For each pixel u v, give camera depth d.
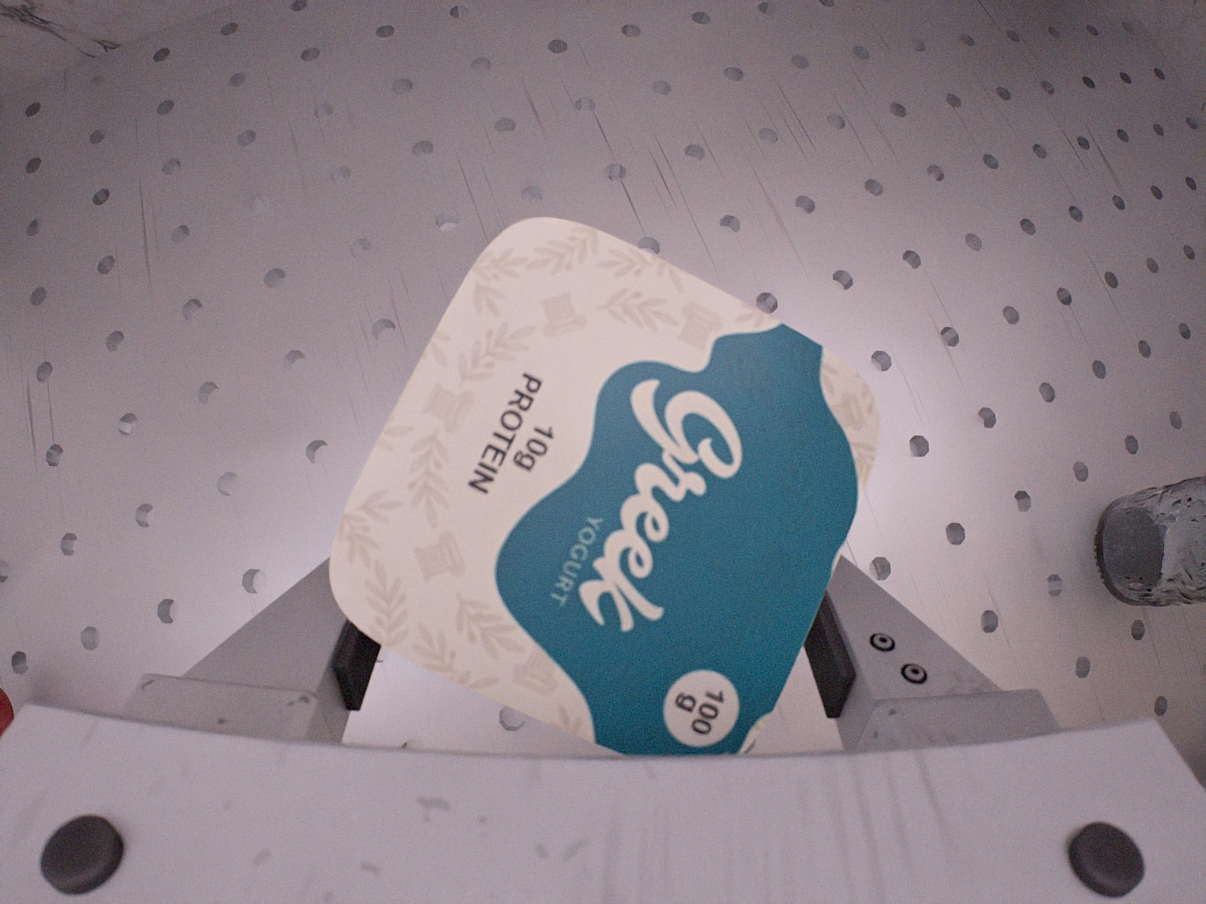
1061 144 0.409
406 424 0.085
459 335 0.087
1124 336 0.379
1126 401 0.369
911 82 0.406
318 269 0.346
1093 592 0.341
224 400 0.327
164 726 0.050
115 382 0.324
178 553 0.309
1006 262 0.381
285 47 0.376
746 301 0.360
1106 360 0.374
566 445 0.087
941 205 0.385
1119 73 0.435
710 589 0.088
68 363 0.324
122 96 0.362
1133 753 0.050
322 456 0.337
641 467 0.088
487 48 0.384
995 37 0.426
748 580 0.089
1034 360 0.368
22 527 0.303
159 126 0.359
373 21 0.384
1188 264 0.399
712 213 0.370
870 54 0.408
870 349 0.360
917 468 0.348
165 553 0.308
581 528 0.086
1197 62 0.425
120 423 0.321
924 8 0.425
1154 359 0.378
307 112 0.366
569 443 0.087
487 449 0.086
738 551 0.089
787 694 0.318
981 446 0.354
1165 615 0.342
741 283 0.362
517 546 0.085
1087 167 0.407
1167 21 0.433
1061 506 0.350
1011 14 0.435
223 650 0.079
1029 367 0.367
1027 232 0.398
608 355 0.089
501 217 0.360
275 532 0.316
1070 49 0.434
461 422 0.086
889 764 0.051
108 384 0.323
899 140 0.394
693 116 0.384
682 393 0.090
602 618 0.086
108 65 0.367
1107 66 0.435
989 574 0.339
